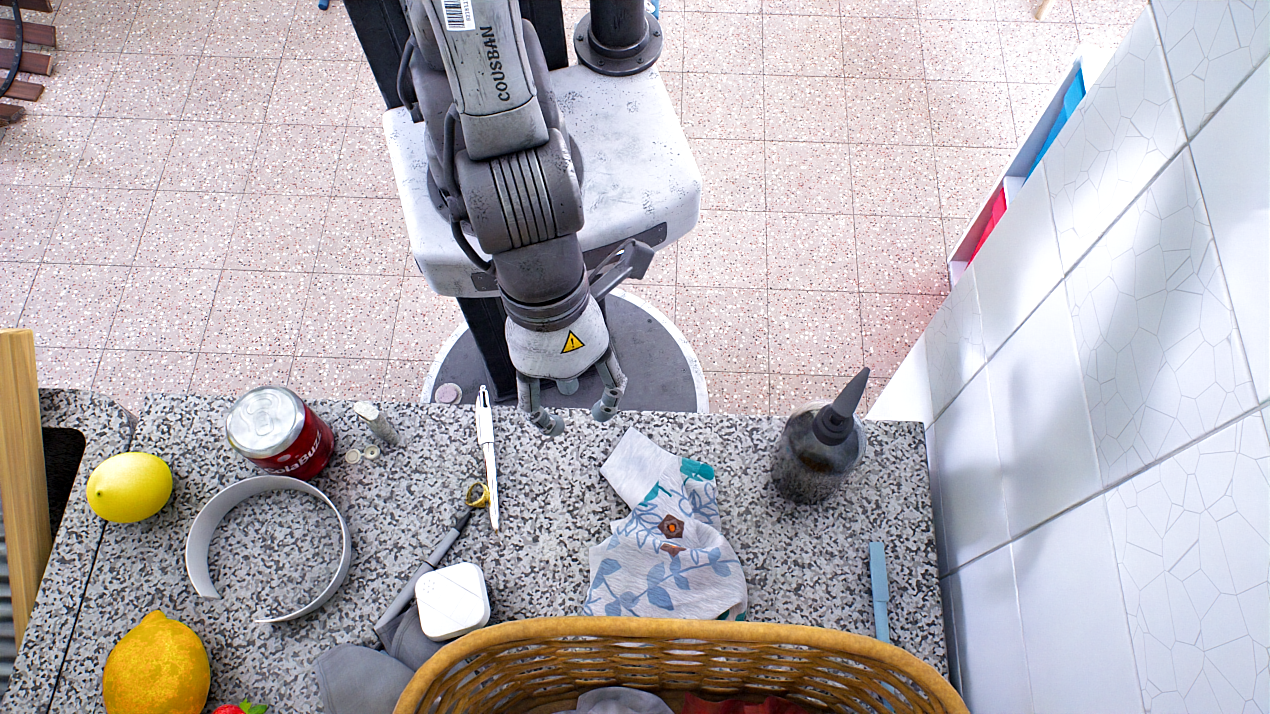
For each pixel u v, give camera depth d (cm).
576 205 49.8
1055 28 221.2
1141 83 50.9
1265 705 38.9
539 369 60.5
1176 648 45.6
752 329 185.5
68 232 194.9
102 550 78.6
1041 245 63.6
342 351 183.0
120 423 83.7
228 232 195.1
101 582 77.4
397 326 185.5
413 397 178.7
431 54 62.2
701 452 82.6
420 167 80.1
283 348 183.2
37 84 210.9
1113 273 53.3
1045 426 61.8
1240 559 40.9
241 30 219.9
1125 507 51.0
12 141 205.2
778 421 84.0
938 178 201.9
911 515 80.2
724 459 82.4
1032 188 65.5
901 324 186.1
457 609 68.2
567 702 72.7
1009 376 68.5
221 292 188.7
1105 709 52.4
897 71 215.2
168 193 199.4
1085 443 55.9
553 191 49.1
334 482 81.3
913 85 213.4
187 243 193.8
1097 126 55.9
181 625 72.0
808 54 217.4
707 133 207.1
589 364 61.4
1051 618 59.8
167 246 193.5
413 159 80.4
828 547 78.9
